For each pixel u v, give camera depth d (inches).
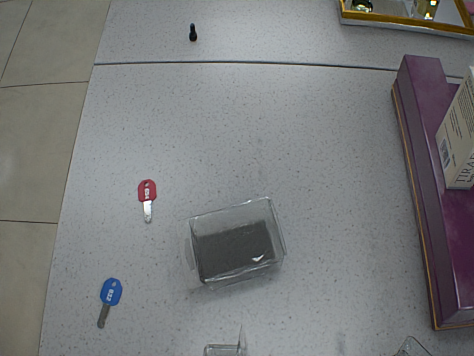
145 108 22.56
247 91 23.19
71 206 19.82
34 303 53.59
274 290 18.22
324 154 21.43
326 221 19.74
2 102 69.66
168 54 24.40
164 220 19.61
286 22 25.84
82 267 18.44
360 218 19.84
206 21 25.74
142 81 23.43
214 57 24.32
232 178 20.69
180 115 22.37
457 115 16.34
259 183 20.60
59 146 65.33
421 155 19.14
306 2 26.82
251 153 21.36
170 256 18.82
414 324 17.50
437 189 17.48
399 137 22.05
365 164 21.21
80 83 71.42
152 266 18.59
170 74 23.68
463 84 15.73
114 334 17.14
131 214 19.71
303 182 20.67
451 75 24.47
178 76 23.62
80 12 80.29
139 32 25.28
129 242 19.07
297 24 25.79
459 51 25.48
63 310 17.49
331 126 22.24
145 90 23.13
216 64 24.07
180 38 25.02
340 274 18.57
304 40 25.14
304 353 16.99
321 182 20.69
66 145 65.43
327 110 22.72
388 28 26.02
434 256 17.49
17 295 53.93
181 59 24.23
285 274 18.55
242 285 18.30
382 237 19.40
